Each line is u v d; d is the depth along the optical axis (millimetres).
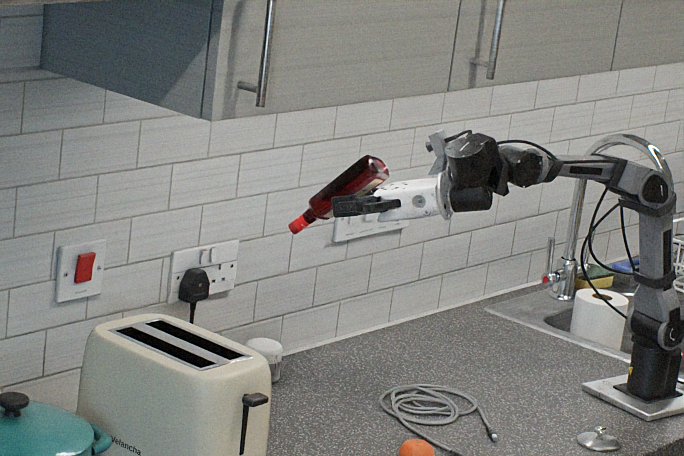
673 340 2905
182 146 2633
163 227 2649
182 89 2205
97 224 2539
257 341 2833
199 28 2172
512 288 3481
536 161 2601
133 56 2254
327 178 2927
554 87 3399
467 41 2562
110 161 2525
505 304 3377
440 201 2570
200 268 2727
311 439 2627
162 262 2669
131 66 2259
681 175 3912
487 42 2602
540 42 2714
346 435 2658
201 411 2303
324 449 2596
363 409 2769
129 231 2595
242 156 2745
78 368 2590
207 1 2157
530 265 3513
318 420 2703
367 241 3063
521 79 2701
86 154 2484
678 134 3848
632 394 2937
